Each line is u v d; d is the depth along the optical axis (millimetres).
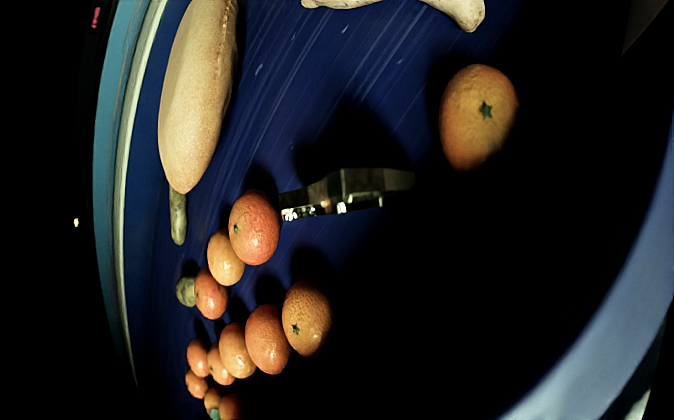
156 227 485
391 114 167
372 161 175
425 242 155
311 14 207
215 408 269
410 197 140
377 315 173
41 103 2452
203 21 190
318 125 201
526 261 90
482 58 130
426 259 155
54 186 4653
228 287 278
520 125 89
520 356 50
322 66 199
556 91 101
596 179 54
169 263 423
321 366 201
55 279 3521
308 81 207
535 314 57
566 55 93
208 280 244
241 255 193
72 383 2532
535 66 109
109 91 369
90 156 664
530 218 134
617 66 53
